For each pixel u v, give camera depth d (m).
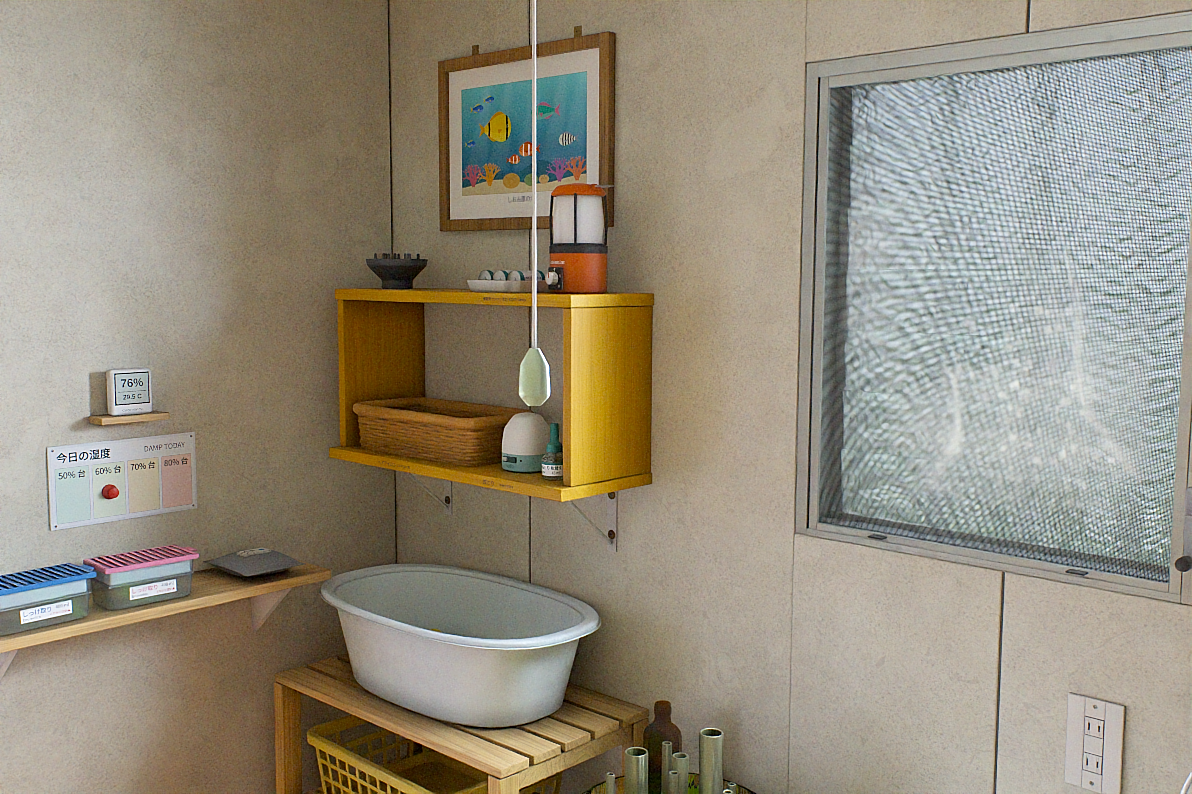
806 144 1.751
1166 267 1.496
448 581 2.312
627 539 2.051
